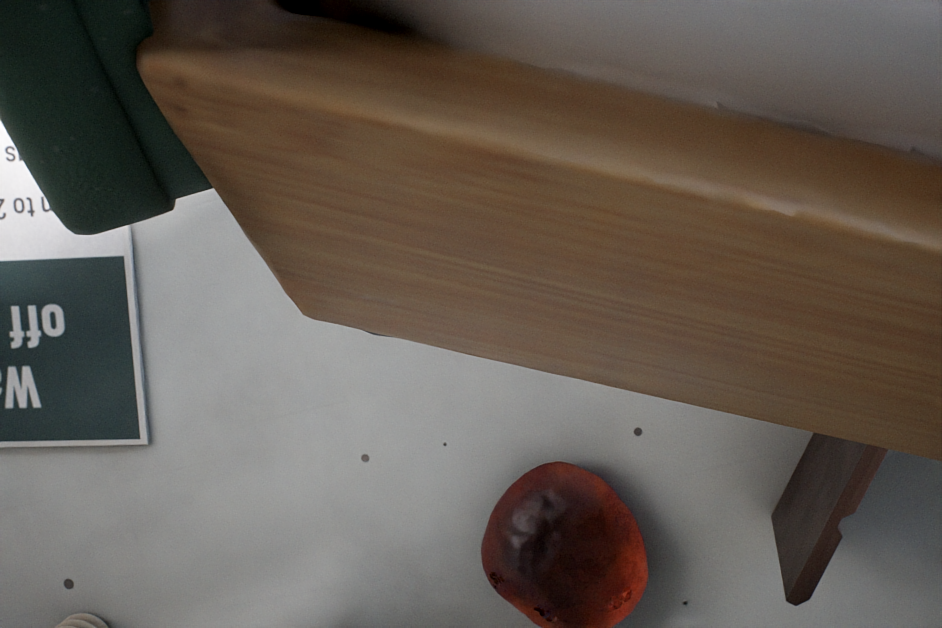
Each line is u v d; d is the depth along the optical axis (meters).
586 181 0.079
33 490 0.438
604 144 0.078
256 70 0.076
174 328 0.422
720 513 0.403
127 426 0.427
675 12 0.075
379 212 0.088
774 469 0.399
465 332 0.105
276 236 0.094
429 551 0.419
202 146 0.084
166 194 0.090
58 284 0.424
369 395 0.415
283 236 0.094
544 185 0.080
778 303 0.090
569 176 0.079
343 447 0.419
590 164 0.078
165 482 0.430
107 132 0.081
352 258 0.096
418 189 0.084
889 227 0.079
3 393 0.432
